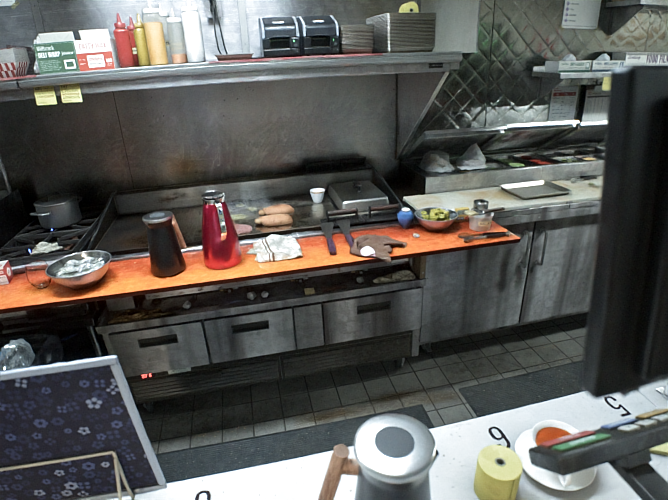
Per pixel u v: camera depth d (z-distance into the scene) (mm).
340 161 2702
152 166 2459
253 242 1972
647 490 511
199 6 1948
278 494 786
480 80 2693
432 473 813
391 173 2808
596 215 2393
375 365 2560
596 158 2789
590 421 904
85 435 676
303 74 1842
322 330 2161
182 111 2382
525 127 2505
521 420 920
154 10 1636
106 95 2261
